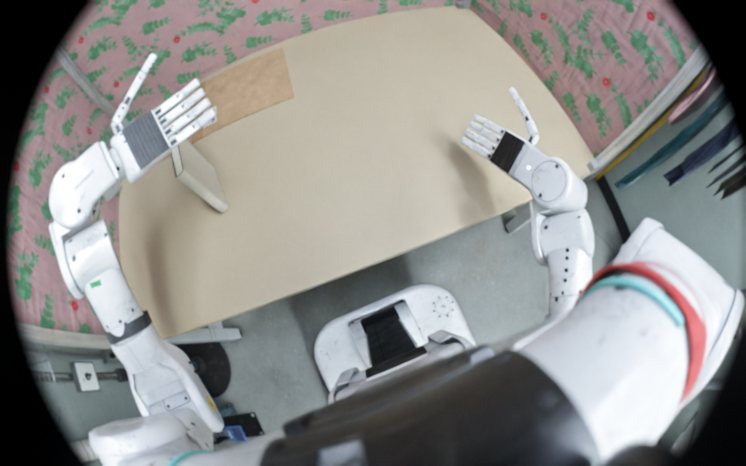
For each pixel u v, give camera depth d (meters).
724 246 0.537
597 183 1.482
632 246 0.155
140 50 0.546
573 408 0.064
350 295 1.340
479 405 0.082
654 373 0.060
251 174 0.708
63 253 0.182
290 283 0.635
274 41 0.845
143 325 0.289
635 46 0.360
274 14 0.729
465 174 0.699
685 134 0.438
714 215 0.593
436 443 0.074
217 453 0.101
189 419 0.276
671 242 0.134
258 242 0.660
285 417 1.178
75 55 0.328
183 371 0.328
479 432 0.072
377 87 0.776
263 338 1.285
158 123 0.310
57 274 0.343
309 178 0.701
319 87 0.782
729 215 0.479
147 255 0.654
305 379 1.234
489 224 1.420
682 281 0.080
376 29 0.862
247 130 0.748
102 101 0.575
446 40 0.844
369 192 0.688
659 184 0.960
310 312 1.320
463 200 0.681
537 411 0.069
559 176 0.379
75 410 0.426
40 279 0.270
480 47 0.837
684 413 0.689
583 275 0.355
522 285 1.336
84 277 0.210
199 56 0.734
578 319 0.102
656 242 0.142
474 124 0.582
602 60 0.499
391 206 0.678
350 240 0.659
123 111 0.261
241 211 0.682
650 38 0.296
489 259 1.374
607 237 1.391
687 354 0.056
